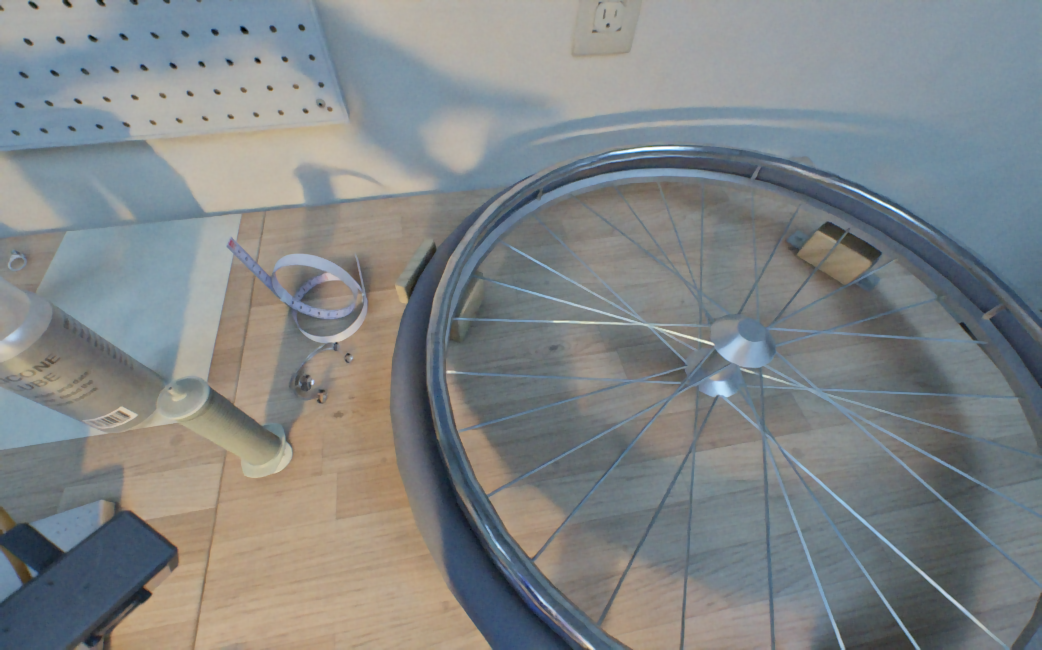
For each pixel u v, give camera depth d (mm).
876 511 386
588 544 366
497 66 488
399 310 492
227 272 514
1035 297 1396
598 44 483
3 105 414
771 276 535
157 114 445
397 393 350
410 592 344
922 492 397
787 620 340
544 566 356
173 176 525
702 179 529
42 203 522
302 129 506
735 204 606
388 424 418
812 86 586
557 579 351
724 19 491
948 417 438
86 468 389
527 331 481
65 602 125
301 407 425
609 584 350
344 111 477
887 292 526
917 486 399
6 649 115
